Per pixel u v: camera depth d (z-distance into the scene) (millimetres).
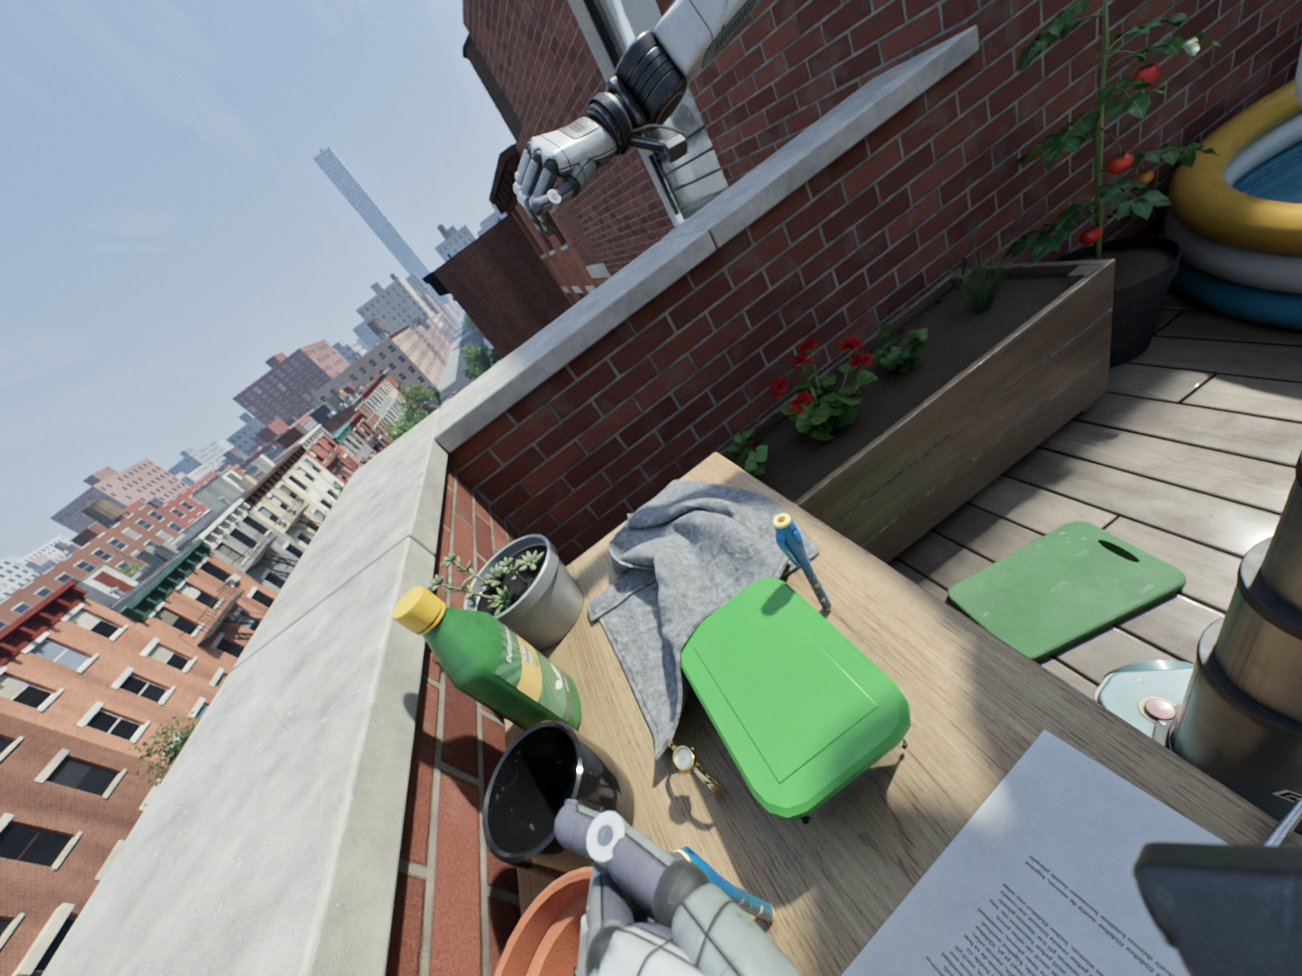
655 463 1438
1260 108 1488
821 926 304
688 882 149
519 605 583
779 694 354
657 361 1299
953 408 1158
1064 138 1157
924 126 1277
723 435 1481
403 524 754
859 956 285
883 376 1347
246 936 293
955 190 1395
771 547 521
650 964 129
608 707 525
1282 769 504
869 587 457
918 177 1336
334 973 263
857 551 494
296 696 507
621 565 629
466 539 976
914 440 1158
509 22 3401
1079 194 1566
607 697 536
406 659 500
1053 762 300
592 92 3053
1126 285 1320
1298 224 1116
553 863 355
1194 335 1387
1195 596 963
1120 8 1330
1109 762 287
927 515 1307
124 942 357
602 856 167
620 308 1173
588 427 1311
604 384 1274
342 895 293
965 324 1319
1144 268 1328
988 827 295
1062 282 1221
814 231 1296
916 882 295
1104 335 1240
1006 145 1390
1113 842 264
